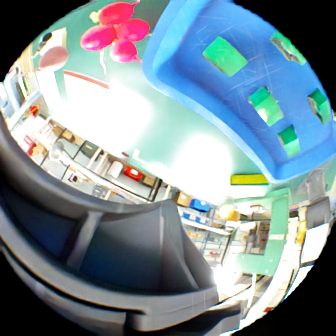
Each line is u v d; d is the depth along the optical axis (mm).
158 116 184
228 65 54
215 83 99
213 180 306
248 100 88
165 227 55
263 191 193
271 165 143
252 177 205
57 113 270
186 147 230
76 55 83
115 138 298
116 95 165
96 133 305
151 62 81
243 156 182
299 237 1322
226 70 59
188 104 116
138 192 2477
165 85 103
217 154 211
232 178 239
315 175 66
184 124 180
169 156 284
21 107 132
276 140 112
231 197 358
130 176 2312
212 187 347
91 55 90
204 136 186
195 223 95
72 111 236
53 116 299
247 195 236
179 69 99
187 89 107
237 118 121
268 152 138
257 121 111
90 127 286
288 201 178
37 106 1527
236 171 229
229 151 189
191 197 2501
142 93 150
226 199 395
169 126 197
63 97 190
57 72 110
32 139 1629
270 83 57
